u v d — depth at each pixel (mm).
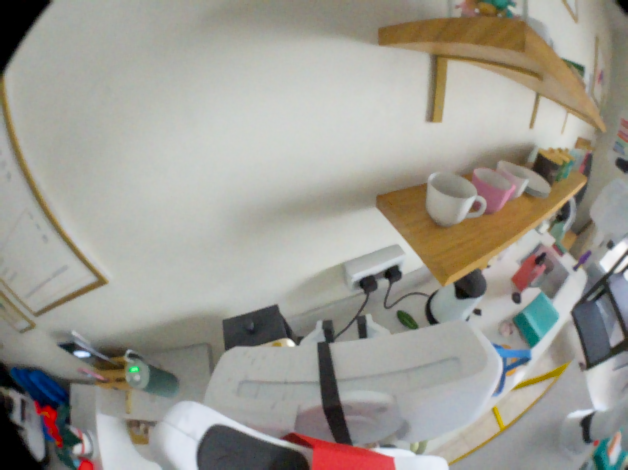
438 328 136
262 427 79
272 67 184
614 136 586
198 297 384
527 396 826
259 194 294
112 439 315
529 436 250
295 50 177
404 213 334
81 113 94
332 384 94
